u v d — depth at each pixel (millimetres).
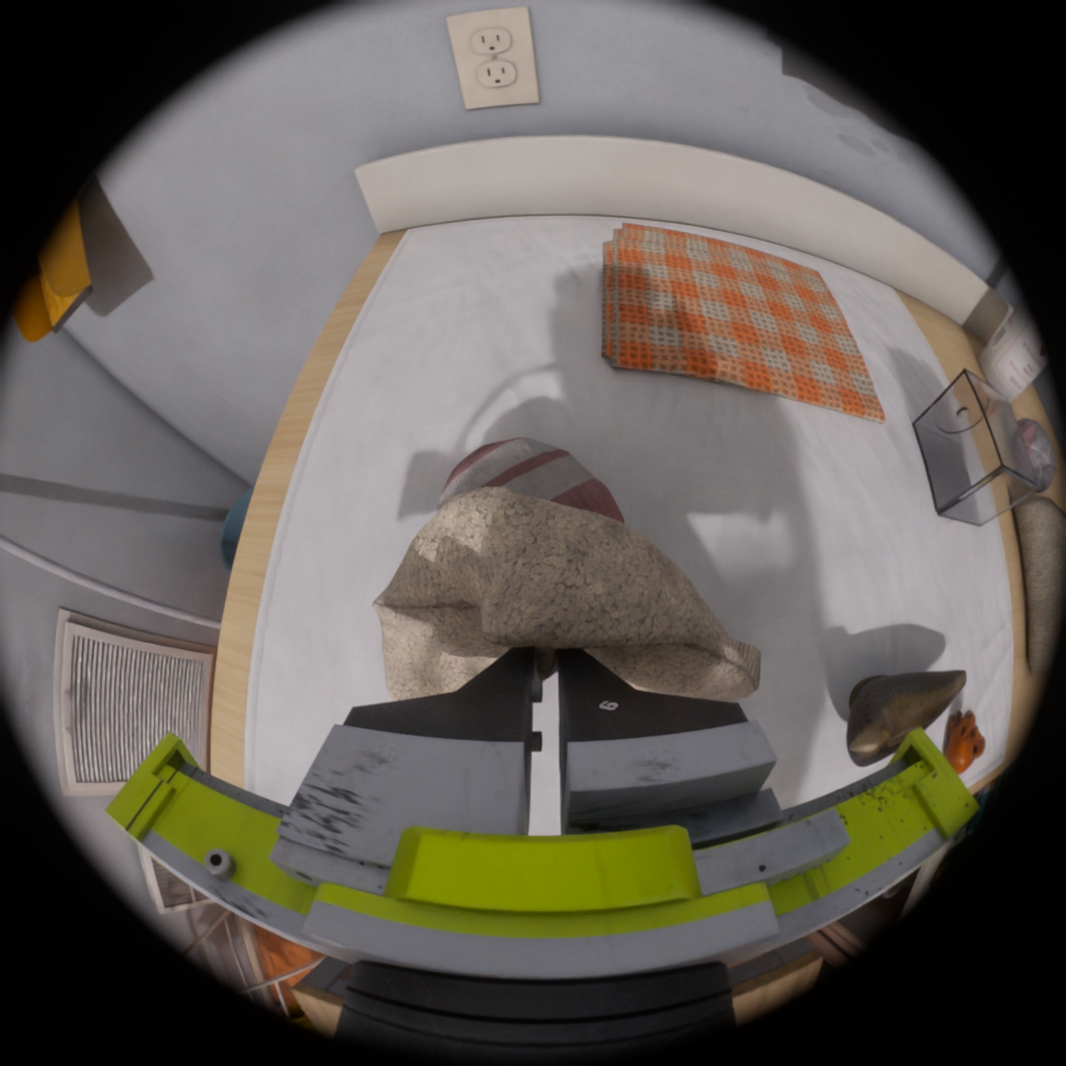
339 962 161
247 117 171
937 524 165
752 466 196
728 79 142
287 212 314
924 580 155
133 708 591
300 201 303
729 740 57
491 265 282
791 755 139
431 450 219
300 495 219
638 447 207
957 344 224
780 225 258
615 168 251
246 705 176
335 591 195
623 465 204
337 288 445
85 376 455
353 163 269
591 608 99
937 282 209
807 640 159
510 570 101
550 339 242
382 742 62
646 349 218
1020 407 183
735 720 64
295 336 530
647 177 253
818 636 159
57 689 356
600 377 226
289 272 406
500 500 112
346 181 290
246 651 188
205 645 933
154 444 732
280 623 191
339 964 158
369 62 152
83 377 449
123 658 594
